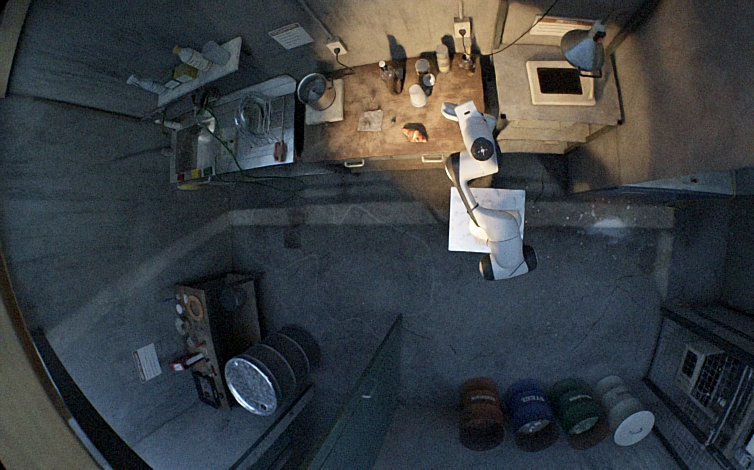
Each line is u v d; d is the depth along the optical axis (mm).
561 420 1732
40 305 961
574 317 2018
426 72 1319
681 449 1097
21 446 56
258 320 2766
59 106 1007
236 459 1628
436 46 1249
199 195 2486
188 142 2131
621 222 1830
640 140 925
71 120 1124
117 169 1577
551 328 2085
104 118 1388
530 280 2113
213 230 2698
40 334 873
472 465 1659
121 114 1521
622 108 1029
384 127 1460
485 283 2225
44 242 1021
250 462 1700
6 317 73
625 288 1856
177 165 2033
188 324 2127
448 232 2276
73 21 508
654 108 779
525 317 2148
